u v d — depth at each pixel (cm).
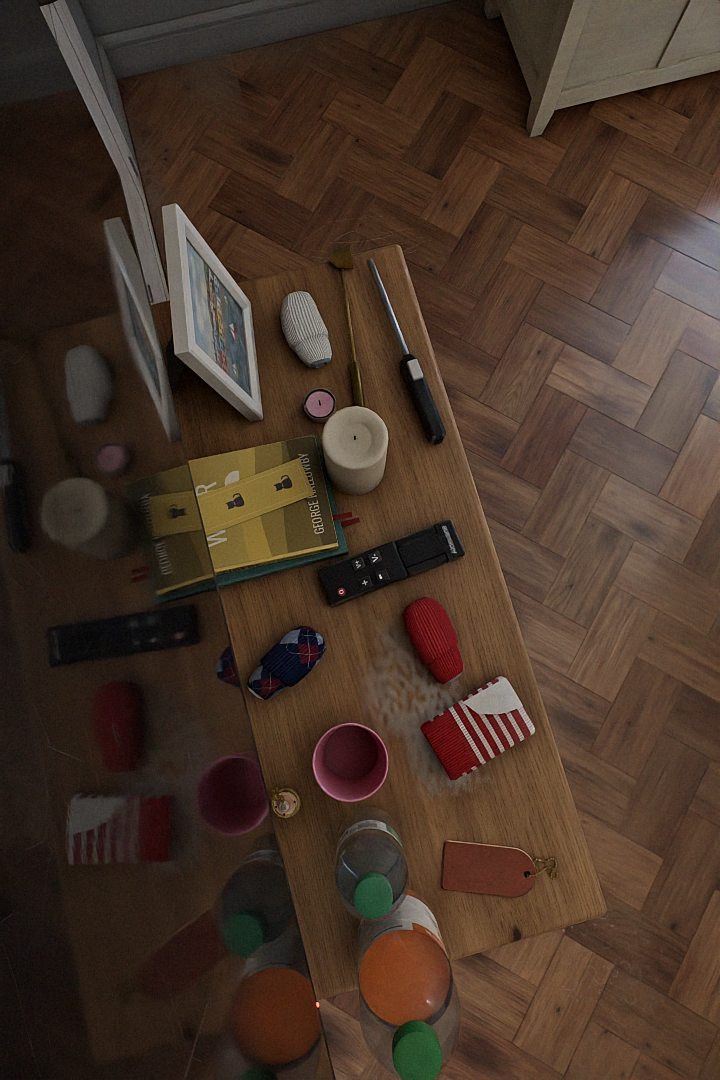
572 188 178.4
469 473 84.8
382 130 181.4
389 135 181.2
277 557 79.1
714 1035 144.4
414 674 80.5
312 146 180.6
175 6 171.1
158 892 24.8
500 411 168.0
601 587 160.6
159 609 35.4
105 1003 18.8
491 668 80.6
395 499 84.1
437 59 185.1
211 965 28.5
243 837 40.5
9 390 23.5
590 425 167.4
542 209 177.4
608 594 160.3
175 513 46.1
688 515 163.5
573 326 171.8
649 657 157.8
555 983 146.1
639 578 160.9
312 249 175.5
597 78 168.8
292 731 79.4
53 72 44.8
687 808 152.2
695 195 178.1
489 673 80.5
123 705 26.4
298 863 76.9
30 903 16.4
